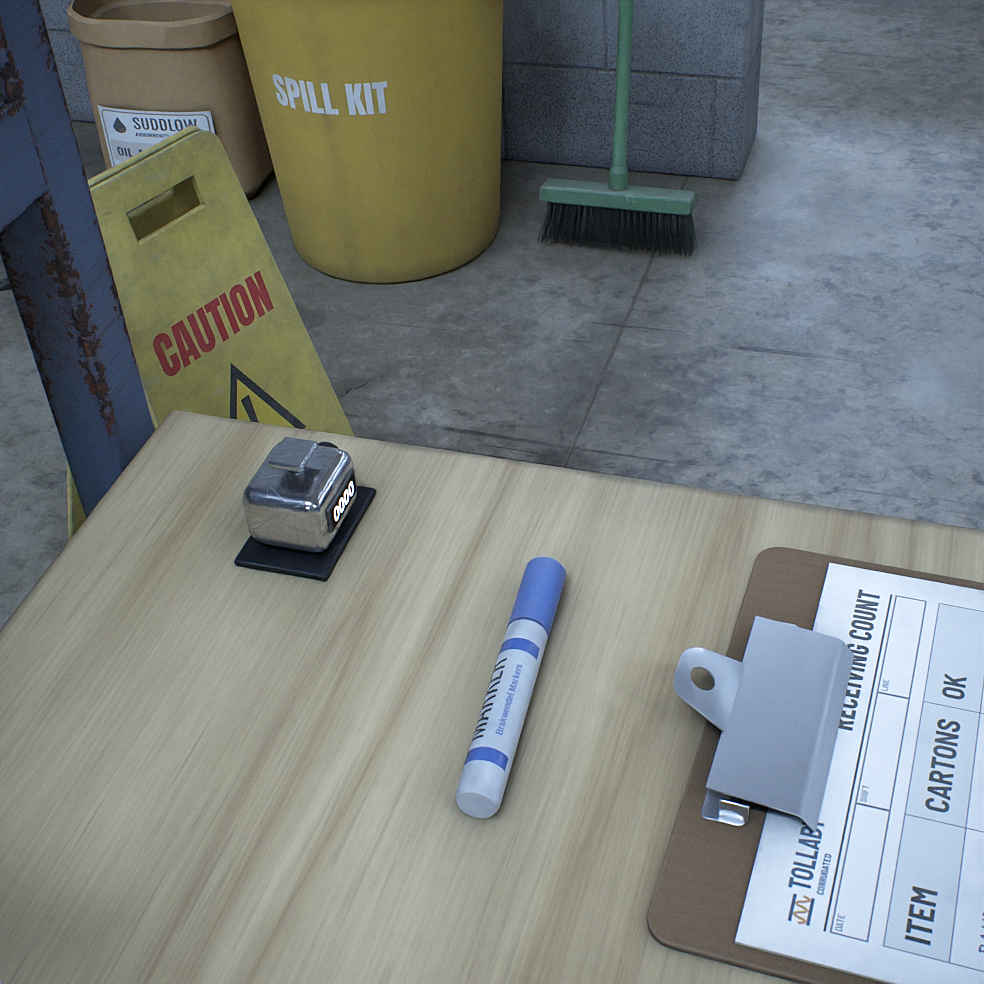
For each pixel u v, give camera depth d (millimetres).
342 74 2219
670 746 612
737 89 2588
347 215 2405
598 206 2485
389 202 2379
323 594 697
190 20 2505
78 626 690
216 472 775
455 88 2290
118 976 543
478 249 2537
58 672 667
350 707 640
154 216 1658
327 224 2438
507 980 532
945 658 634
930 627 649
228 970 542
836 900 544
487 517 733
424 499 747
